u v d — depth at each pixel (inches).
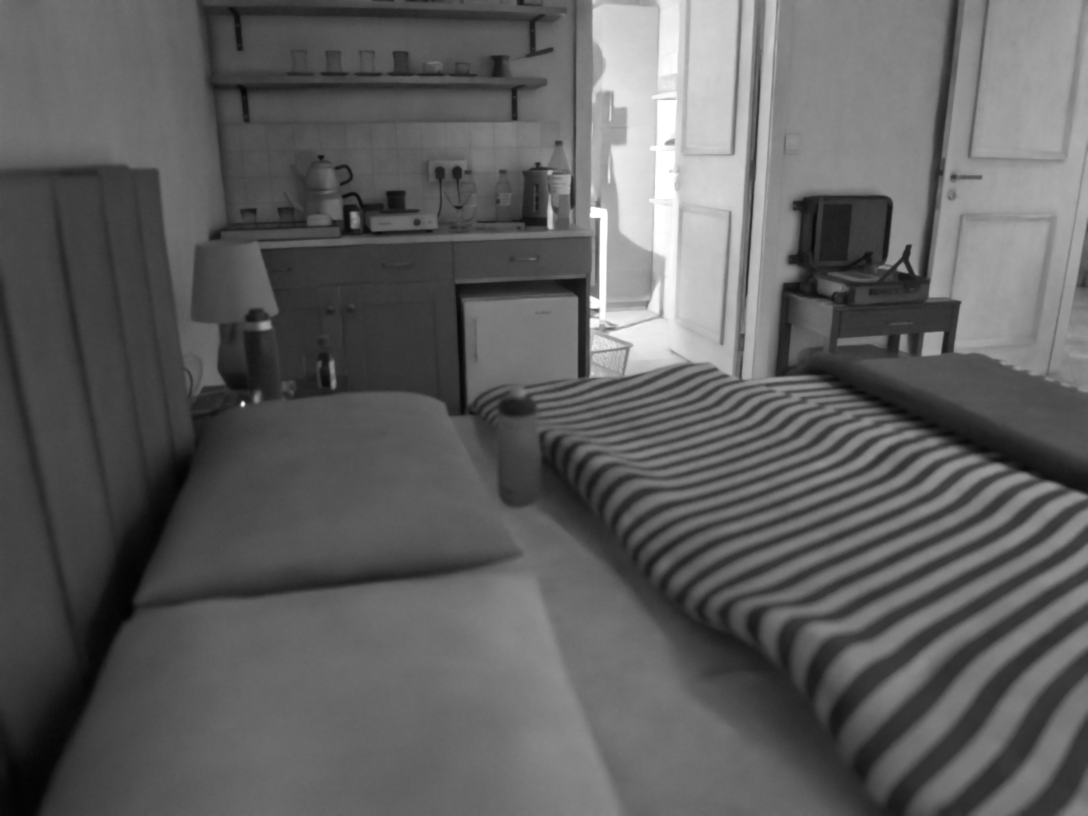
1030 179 149.29
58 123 48.85
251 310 71.64
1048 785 25.68
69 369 38.99
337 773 22.84
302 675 26.95
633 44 210.67
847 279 136.22
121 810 21.00
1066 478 50.54
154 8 78.13
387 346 112.26
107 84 60.24
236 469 45.10
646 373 73.00
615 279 229.41
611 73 211.56
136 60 69.79
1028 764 26.61
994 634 34.16
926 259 154.47
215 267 74.64
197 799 21.30
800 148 140.48
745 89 142.19
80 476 38.78
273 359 73.04
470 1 114.14
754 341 150.20
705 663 36.29
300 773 22.69
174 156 84.12
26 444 33.56
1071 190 152.51
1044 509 44.91
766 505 47.31
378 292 109.39
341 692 26.28
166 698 25.84
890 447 54.49
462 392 121.18
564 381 71.76
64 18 50.81
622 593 42.22
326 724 24.82
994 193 148.14
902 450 53.85
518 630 31.30
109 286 46.70
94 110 56.57
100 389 43.43
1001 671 31.65
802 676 31.68
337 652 28.24
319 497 42.49
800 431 59.02
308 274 106.31
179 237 84.07
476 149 126.58
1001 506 46.03
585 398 68.00
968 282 152.48
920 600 36.95
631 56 211.50
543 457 61.17
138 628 32.17
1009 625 34.79
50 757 32.08
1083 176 153.92
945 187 145.03
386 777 22.74
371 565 40.93
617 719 32.70
